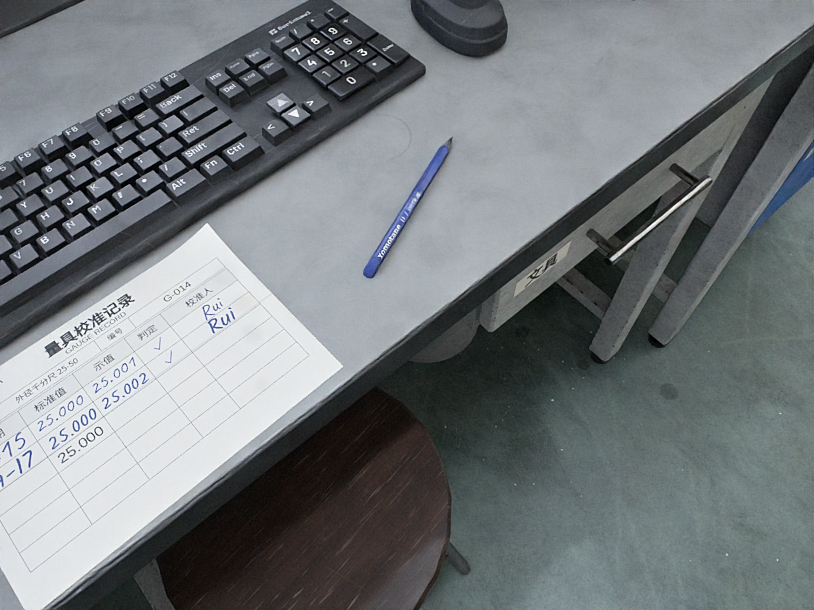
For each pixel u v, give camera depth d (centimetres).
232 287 44.1
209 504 38.3
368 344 41.9
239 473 38.3
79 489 37.2
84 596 35.3
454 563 95.0
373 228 46.7
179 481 37.4
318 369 40.9
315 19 55.6
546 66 55.4
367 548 64.2
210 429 39.0
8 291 41.8
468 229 46.5
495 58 56.0
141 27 58.7
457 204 47.7
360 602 61.7
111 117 49.8
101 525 36.2
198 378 40.7
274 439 38.7
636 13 58.9
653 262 94.7
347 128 51.9
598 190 48.3
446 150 49.5
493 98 53.4
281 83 52.7
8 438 38.8
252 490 67.2
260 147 48.2
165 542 37.7
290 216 47.3
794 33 57.2
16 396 40.2
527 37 57.3
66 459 38.1
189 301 43.6
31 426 39.2
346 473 68.0
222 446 38.4
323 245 46.0
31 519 36.4
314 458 68.9
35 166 47.8
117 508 36.6
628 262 117.7
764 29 57.5
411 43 57.1
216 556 64.0
